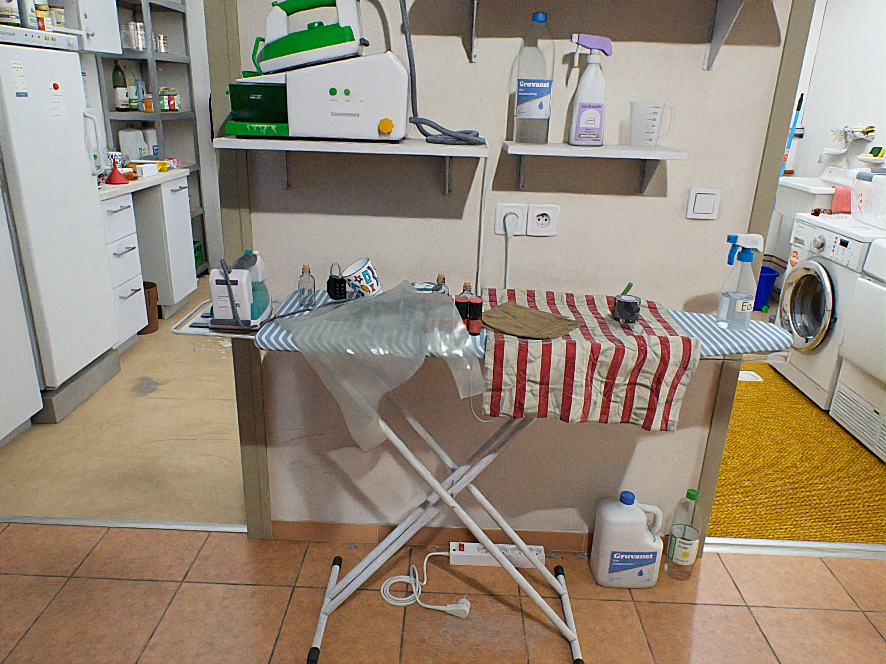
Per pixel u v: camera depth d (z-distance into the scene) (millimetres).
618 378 1370
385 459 2010
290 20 1597
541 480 2022
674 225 1744
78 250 2842
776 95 1618
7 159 2413
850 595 1951
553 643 1744
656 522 1932
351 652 1695
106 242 3186
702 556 2098
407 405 1945
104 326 3081
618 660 1698
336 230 1771
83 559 1993
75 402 2908
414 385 1922
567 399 1358
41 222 2579
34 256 2545
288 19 1471
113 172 3362
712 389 1903
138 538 2094
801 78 4525
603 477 2013
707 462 1974
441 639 1745
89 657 1654
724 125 1655
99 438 2675
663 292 1807
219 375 3297
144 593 1868
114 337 3177
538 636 1765
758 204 1710
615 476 2010
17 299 2544
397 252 1788
